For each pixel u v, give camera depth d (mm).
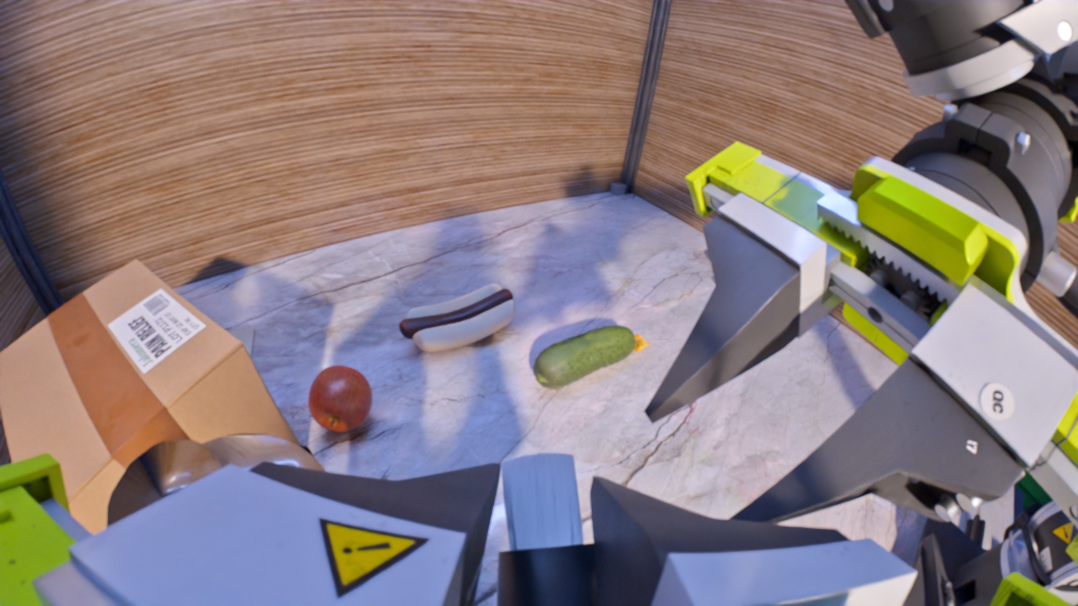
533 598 68
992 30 52
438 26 506
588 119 777
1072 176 53
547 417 390
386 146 579
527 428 377
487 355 453
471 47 556
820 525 292
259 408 249
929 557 216
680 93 739
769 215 106
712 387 111
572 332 502
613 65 726
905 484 67
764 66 566
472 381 419
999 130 54
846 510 303
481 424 375
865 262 98
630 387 434
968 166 65
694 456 362
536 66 640
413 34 494
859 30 402
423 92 560
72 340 185
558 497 86
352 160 559
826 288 104
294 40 405
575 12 608
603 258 666
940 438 51
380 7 443
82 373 166
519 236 699
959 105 88
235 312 455
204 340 217
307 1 382
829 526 290
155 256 431
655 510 66
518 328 498
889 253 81
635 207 880
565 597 68
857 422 66
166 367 192
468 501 59
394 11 457
